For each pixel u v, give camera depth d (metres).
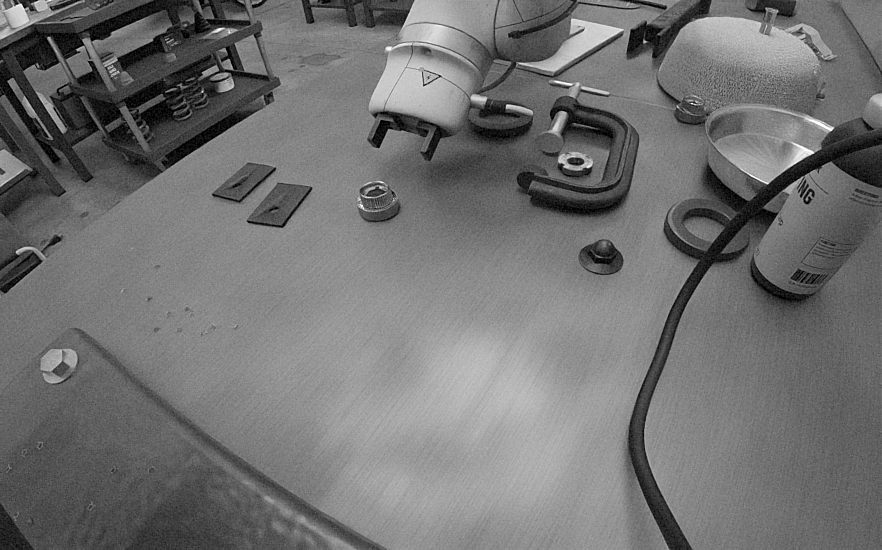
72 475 0.164
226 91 2.122
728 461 0.197
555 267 0.295
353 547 0.153
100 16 1.259
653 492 0.163
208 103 2.008
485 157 0.385
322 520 0.163
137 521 0.153
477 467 0.204
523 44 0.325
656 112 0.439
